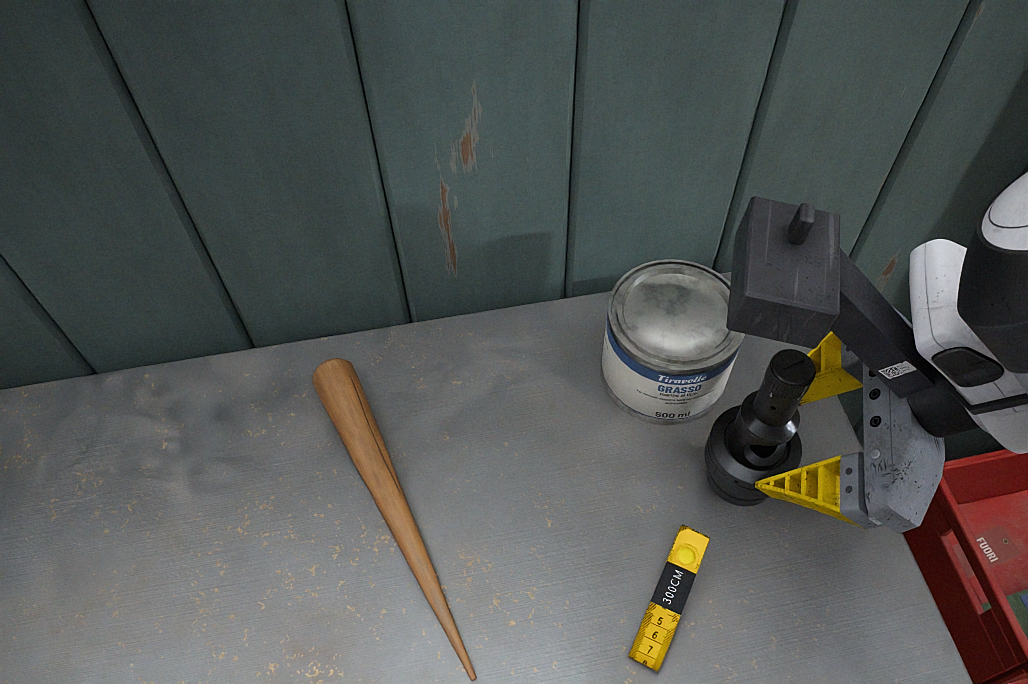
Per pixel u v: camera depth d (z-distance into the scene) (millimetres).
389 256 633
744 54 535
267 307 655
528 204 615
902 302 835
